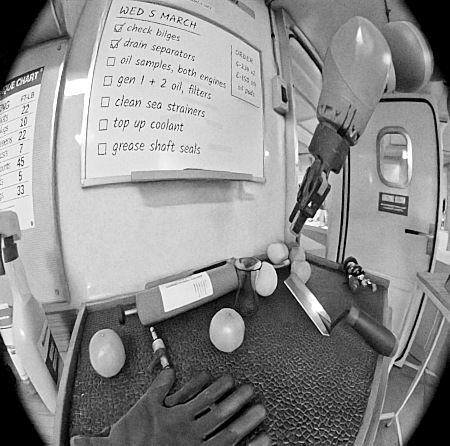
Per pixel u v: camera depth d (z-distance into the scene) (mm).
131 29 235
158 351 201
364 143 987
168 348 228
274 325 279
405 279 718
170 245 389
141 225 340
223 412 127
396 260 805
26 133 125
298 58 762
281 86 520
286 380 174
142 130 307
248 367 202
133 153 303
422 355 484
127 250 325
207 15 346
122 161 291
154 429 101
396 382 544
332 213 1324
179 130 358
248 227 539
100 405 110
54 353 138
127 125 285
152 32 267
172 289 291
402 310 714
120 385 148
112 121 263
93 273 277
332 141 216
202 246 444
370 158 961
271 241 624
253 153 506
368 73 138
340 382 144
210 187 438
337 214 1279
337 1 326
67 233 233
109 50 219
